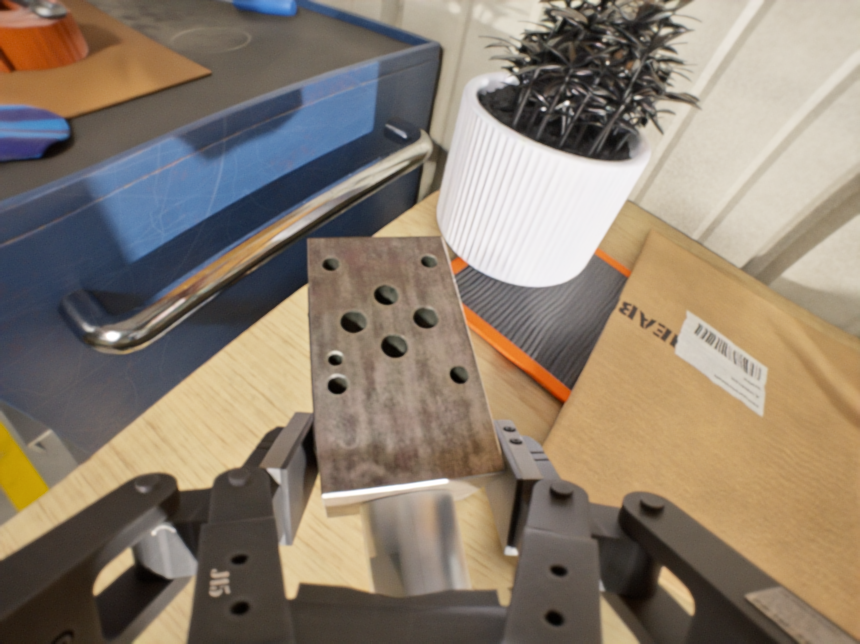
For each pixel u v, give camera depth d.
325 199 0.303
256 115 0.264
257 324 0.237
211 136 0.245
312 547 0.172
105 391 0.287
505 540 0.095
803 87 0.252
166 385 0.346
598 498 0.196
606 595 0.080
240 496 0.076
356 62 0.342
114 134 0.235
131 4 0.382
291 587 0.161
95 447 0.307
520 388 0.236
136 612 0.067
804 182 0.281
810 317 0.321
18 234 0.182
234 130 0.257
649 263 0.313
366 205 0.456
